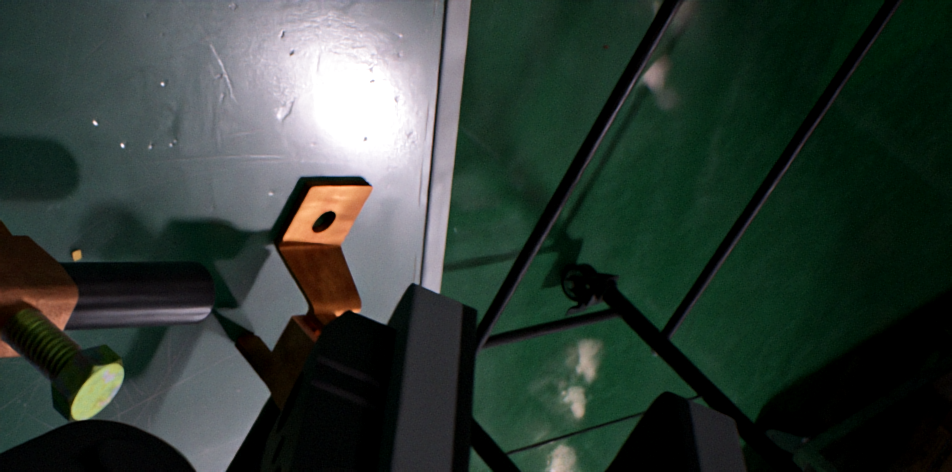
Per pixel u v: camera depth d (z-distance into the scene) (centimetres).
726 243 224.9
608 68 213.5
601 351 282.0
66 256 47.7
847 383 380.2
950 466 426.0
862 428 355.0
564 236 241.8
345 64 48.6
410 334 13.9
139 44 42.9
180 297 45.3
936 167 309.4
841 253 314.2
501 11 190.1
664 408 15.0
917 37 261.3
